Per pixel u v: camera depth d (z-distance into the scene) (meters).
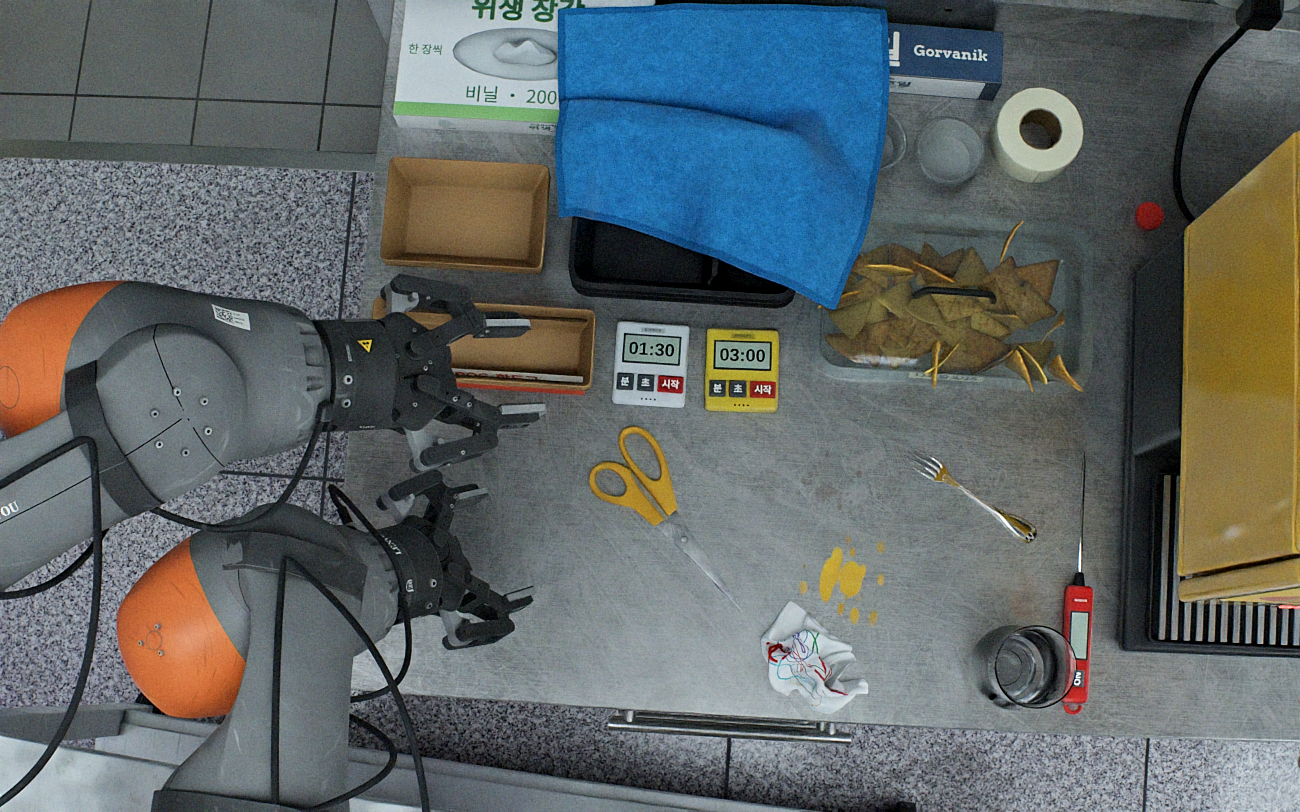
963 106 1.699
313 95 2.631
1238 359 1.303
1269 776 2.490
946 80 1.652
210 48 2.642
